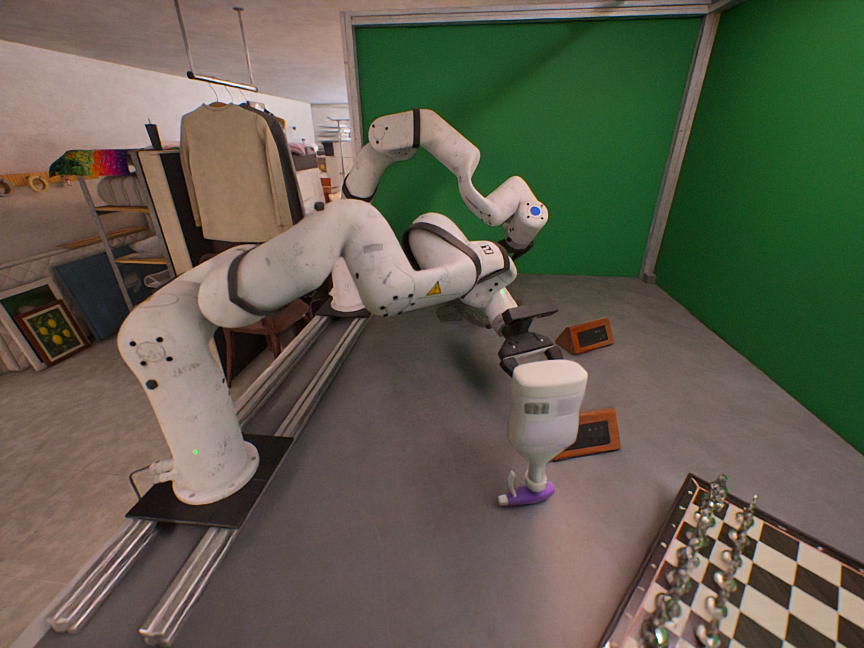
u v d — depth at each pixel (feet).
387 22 4.175
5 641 3.867
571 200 4.896
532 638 1.451
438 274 1.698
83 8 6.101
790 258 2.875
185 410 1.676
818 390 2.599
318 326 3.662
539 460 1.800
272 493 2.049
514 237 3.164
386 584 1.628
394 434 2.457
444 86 4.495
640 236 4.998
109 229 10.560
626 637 1.280
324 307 4.029
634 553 1.748
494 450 2.328
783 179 2.973
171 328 1.514
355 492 2.053
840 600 1.381
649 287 4.878
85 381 8.032
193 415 1.702
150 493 1.913
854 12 2.459
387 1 5.823
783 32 3.035
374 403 2.746
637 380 3.000
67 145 9.392
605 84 4.317
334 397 2.811
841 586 1.424
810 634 1.287
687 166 4.343
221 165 6.082
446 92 4.519
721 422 2.554
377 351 3.419
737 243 3.462
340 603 1.562
